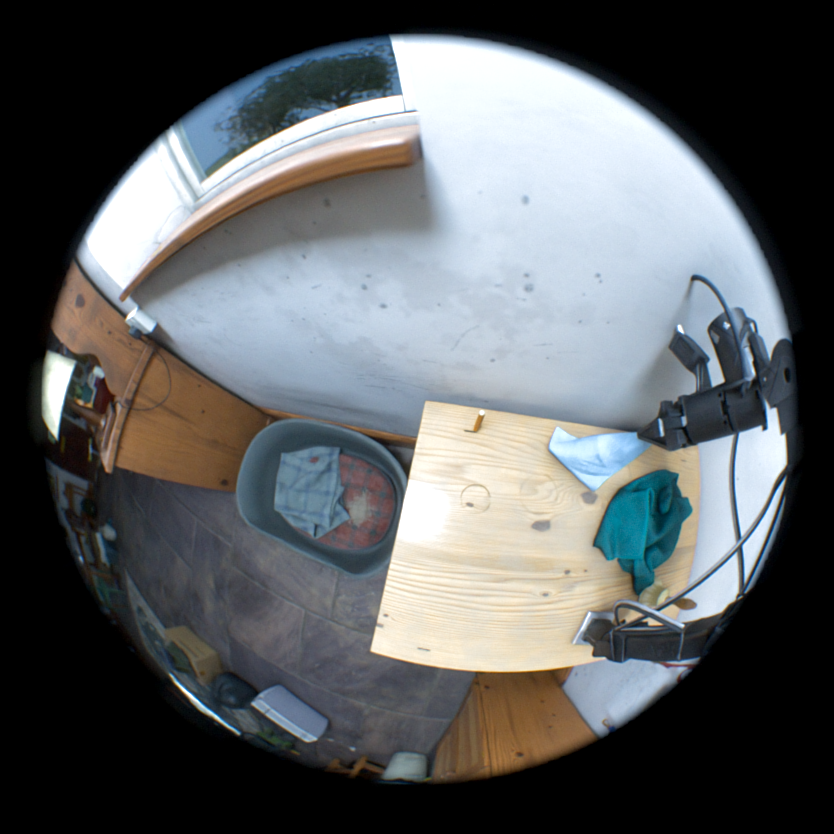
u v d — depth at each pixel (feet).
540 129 0.223
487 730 0.796
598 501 1.229
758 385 0.181
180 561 3.049
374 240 0.641
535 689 1.446
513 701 1.280
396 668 2.263
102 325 0.778
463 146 0.322
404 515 1.363
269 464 3.396
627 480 1.238
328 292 0.905
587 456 1.112
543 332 0.873
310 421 3.056
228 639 2.354
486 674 1.981
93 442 4.792
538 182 0.361
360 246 0.669
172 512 3.535
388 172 0.416
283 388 2.314
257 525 2.738
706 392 0.425
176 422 2.005
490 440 1.479
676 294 0.439
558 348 0.934
